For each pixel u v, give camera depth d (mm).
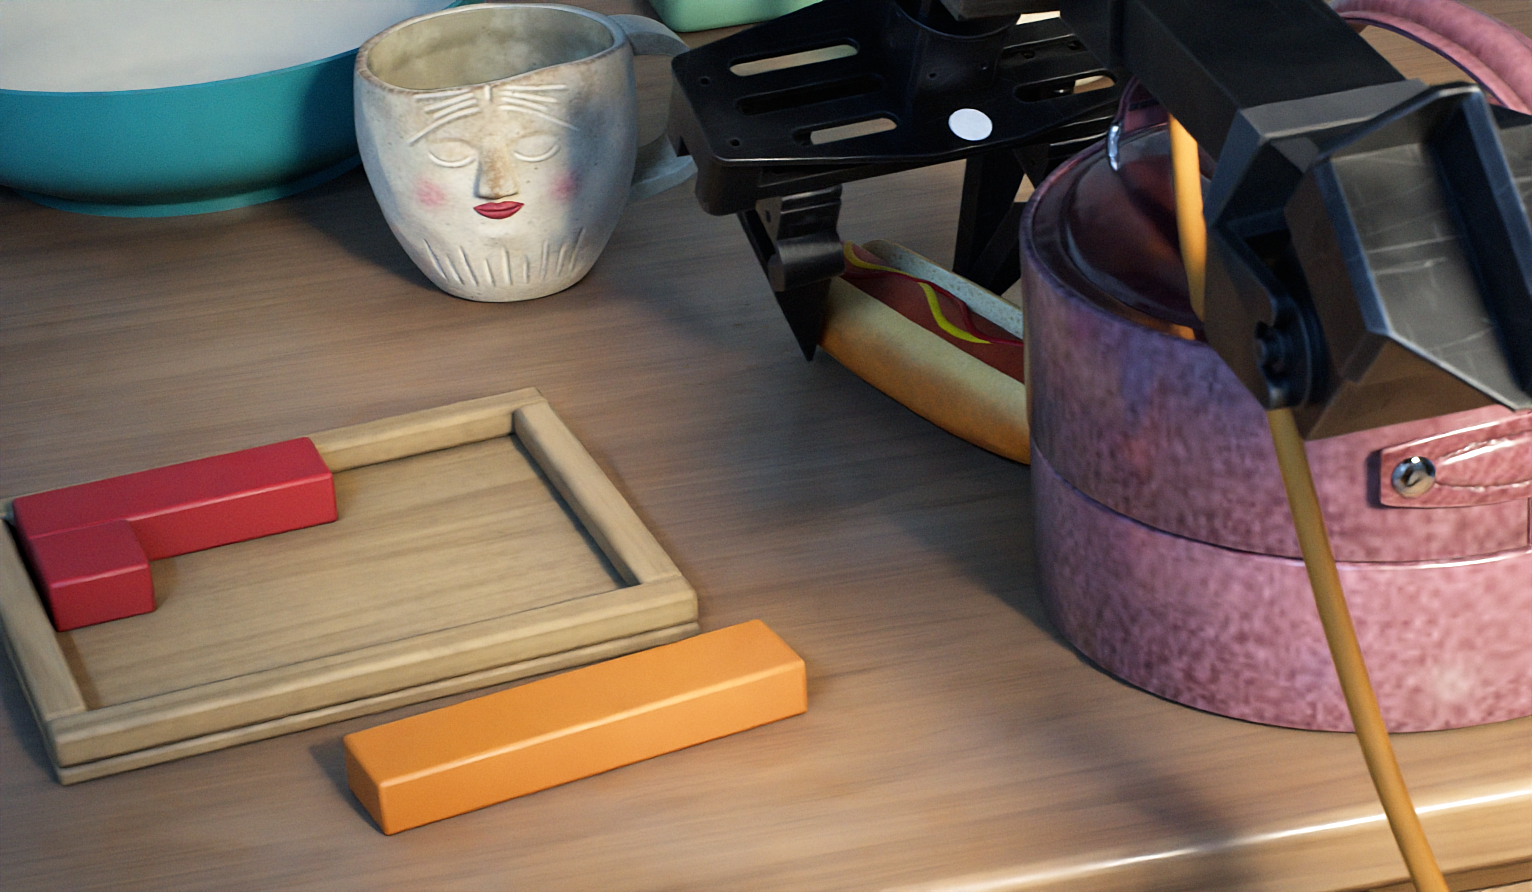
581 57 1287
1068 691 1019
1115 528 1001
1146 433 978
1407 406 787
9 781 1011
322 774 1004
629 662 1015
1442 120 743
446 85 1297
